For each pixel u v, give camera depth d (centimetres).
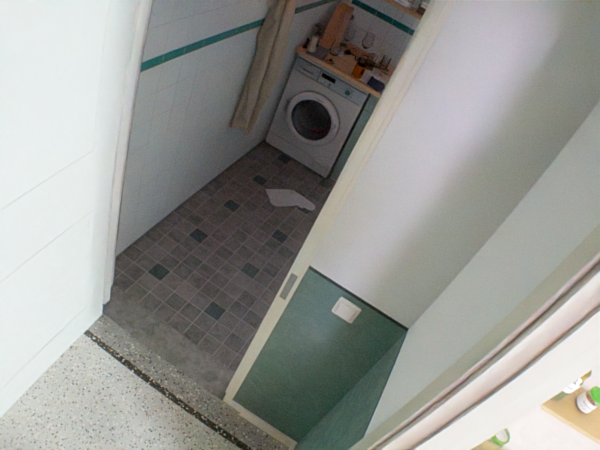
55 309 185.1
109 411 203.8
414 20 346.0
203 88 246.0
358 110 342.6
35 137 120.8
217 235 304.7
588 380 127.3
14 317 156.9
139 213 262.8
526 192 108.9
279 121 377.6
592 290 57.2
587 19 83.3
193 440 208.8
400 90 110.5
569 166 89.1
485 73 99.3
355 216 135.4
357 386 169.3
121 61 138.6
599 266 56.1
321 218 141.2
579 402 120.3
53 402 196.3
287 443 220.5
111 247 213.5
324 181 385.6
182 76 219.1
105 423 199.2
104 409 203.6
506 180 109.8
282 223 333.7
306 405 197.2
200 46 217.1
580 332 59.8
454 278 131.1
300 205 352.4
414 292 140.1
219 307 266.9
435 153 114.8
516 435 152.5
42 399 195.1
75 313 205.8
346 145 361.7
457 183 116.2
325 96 349.3
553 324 62.6
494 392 73.3
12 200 125.2
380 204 129.6
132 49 145.2
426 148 115.2
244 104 301.2
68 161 142.0
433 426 85.5
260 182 356.8
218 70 249.0
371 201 130.4
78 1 106.4
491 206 115.1
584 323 59.0
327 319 162.9
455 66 101.6
